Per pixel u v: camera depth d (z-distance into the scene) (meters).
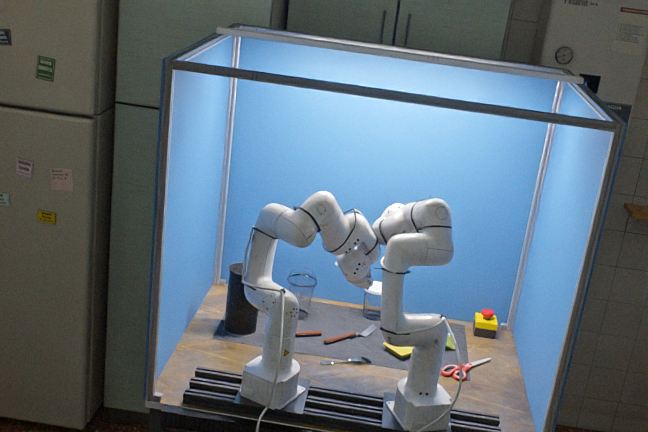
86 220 2.912
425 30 2.922
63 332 3.059
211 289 2.889
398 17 2.916
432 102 1.889
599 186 1.921
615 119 1.916
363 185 2.782
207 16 2.746
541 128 2.663
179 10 2.749
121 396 3.230
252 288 2.195
